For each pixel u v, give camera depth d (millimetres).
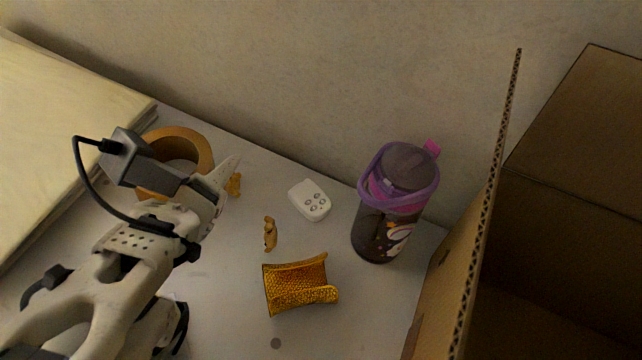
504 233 433
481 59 383
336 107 512
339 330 469
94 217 526
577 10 320
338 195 574
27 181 507
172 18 531
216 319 465
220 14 489
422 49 403
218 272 497
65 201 519
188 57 572
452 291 355
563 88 302
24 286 470
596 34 326
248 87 560
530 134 337
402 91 450
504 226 425
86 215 527
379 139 518
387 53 424
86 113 577
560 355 467
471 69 395
